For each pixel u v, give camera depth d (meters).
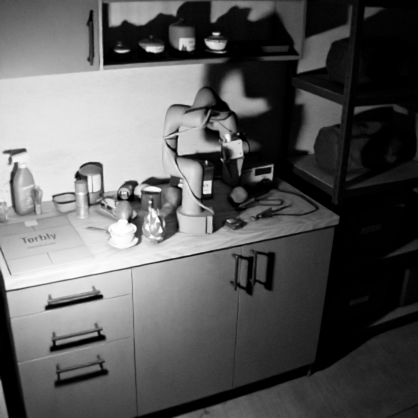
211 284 2.320
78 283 2.058
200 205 2.218
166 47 2.474
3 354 2.723
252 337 2.536
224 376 2.557
